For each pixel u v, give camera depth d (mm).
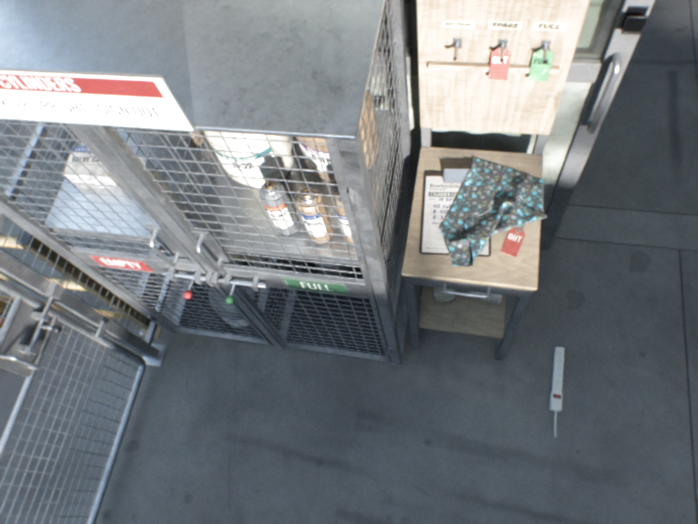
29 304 1948
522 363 2554
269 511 2430
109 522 2498
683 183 2825
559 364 2504
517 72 1567
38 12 1260
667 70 3128
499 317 2335
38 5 1270
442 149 1980
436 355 2622
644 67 3157
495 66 1560
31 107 1088
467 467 2400
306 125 1023
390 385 2591
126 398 2733
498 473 2374
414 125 2079
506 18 1427
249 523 2420
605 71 1670
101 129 1198
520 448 2404
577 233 2787
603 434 2384
